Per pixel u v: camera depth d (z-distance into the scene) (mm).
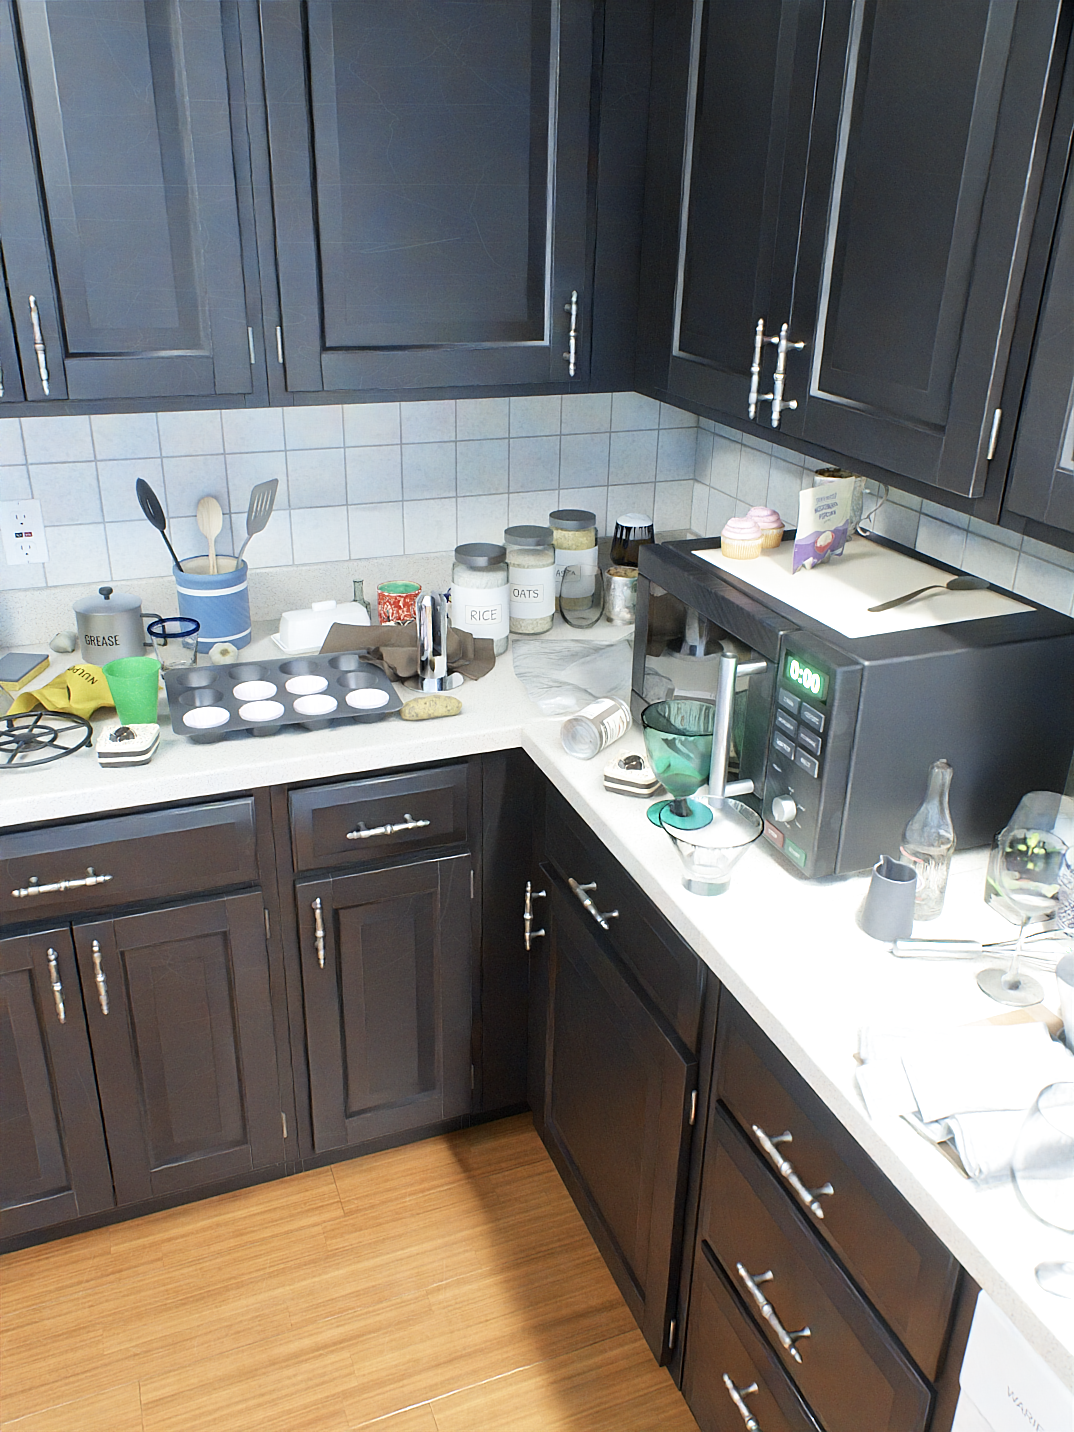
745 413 1715
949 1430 1118
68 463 2078
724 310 1735
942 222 1297
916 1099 1103
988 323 1250
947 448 1332
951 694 1413
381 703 1866
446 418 2292
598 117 1878
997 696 1442
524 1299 1983
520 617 2234
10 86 1571
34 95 1591
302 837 1838
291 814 1822
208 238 1724
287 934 1916
